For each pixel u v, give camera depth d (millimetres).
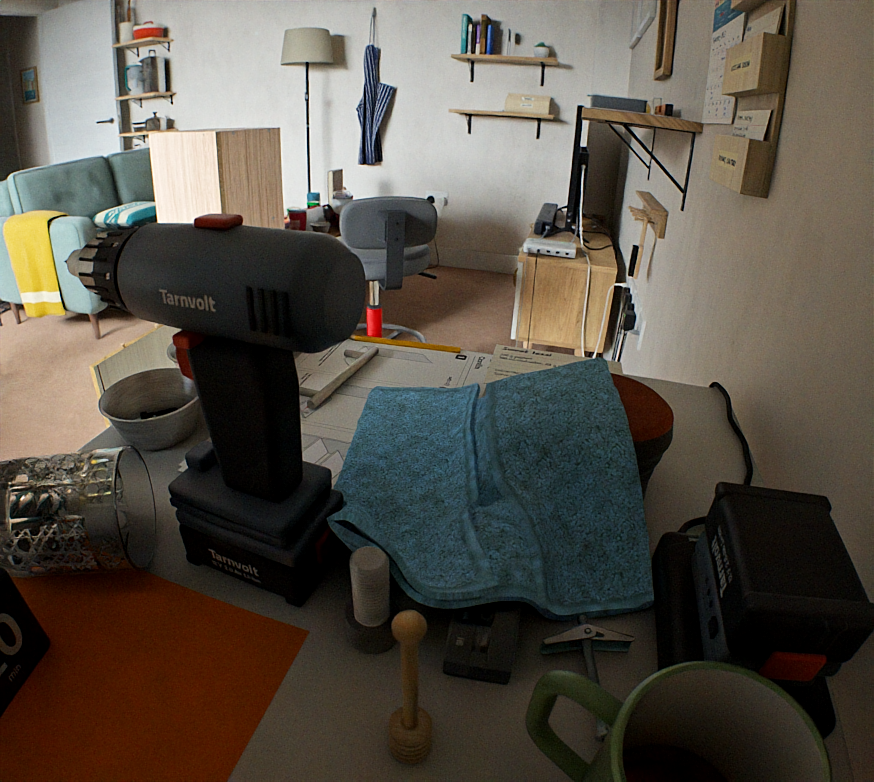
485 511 326
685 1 1082
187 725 222
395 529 351
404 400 502
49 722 207
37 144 3962
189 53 3277
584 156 2071
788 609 182
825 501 241
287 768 209
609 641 278
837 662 183
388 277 1392
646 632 285
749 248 614
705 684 173
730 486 255
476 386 507
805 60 440
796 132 473
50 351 2195
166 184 1739
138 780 191
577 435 339
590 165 2844
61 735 202
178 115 3515
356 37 2984
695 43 978
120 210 2557
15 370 2014
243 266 217
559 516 334
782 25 478
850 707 246
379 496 379
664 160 1324
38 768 183
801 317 446
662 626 265
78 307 2200
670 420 358
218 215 237
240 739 220
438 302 2867
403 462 417
